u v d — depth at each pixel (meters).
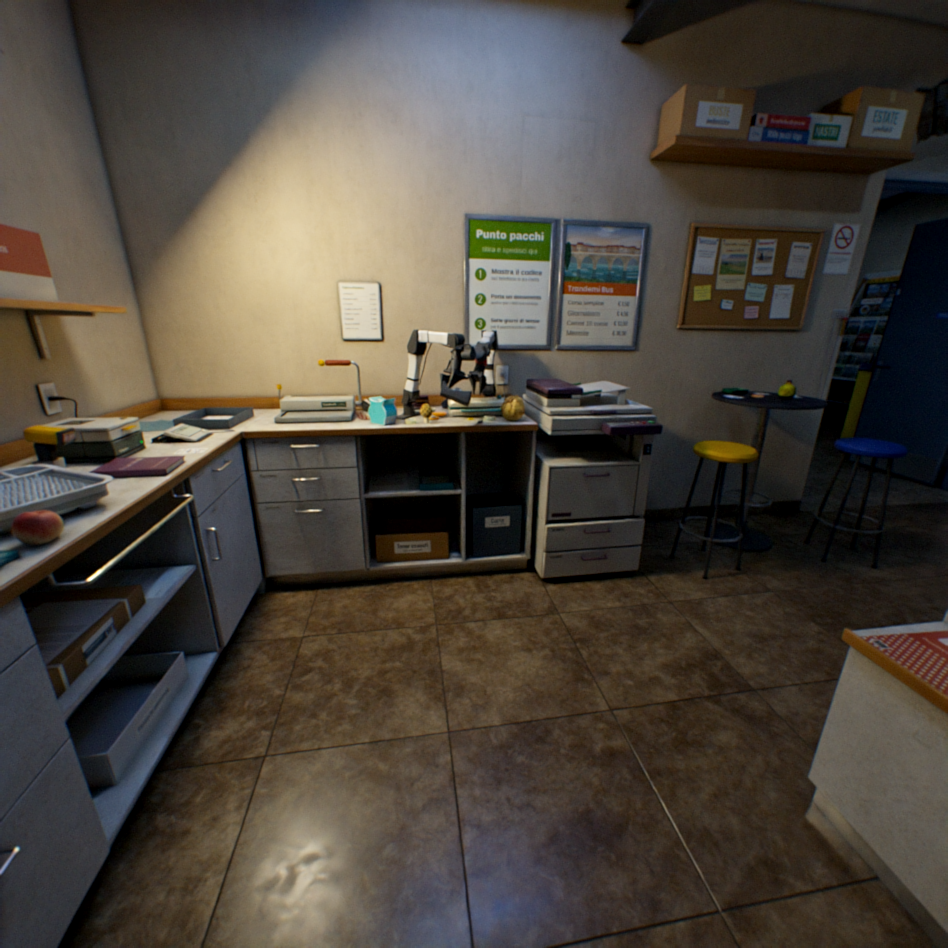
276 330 2.597
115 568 1.666
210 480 1.799
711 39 2.506
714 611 2.333
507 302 2.753
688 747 1.571
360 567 2.473
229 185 2.348
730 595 2.475
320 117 2.322
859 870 1.227
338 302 2.605
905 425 4.438
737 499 3.503
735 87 2.600
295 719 1.666
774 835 1.305
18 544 1.037
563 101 2.478
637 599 2.435
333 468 2.279
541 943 1.071
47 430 1.422
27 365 1.722
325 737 1.595
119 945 1.064
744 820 1.342
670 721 1.675
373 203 2.479
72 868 1.026
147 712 1.451
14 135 1.725
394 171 2.448
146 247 2.373
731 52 2.542
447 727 1.643
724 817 1.349
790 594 2.488
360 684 1.835
